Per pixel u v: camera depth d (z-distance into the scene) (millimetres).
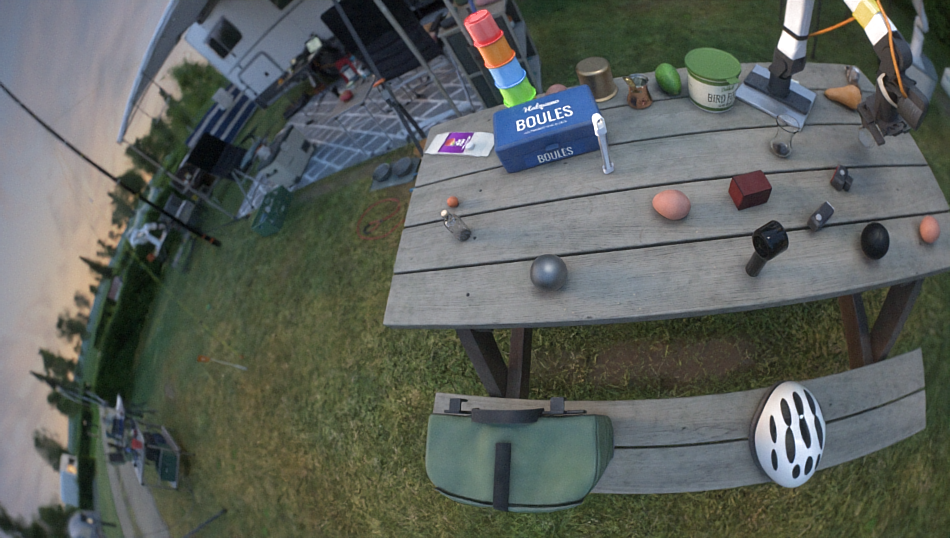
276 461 1714
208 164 3098
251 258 3091
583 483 396
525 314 640
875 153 329
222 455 2017
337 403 1689
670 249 552
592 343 1234
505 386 927
